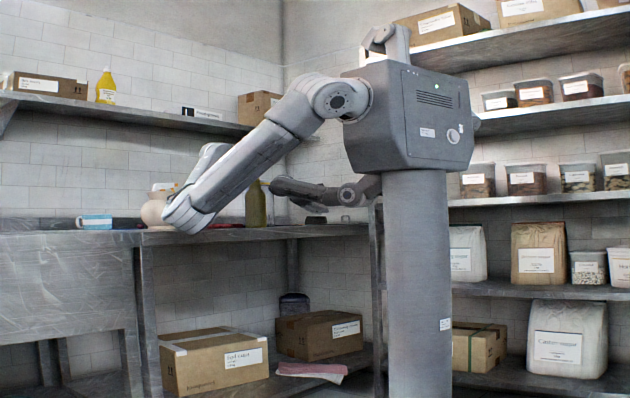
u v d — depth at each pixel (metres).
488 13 2.026
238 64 2.498
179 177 2.183
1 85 1.558
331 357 2.036
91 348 1.783
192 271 2.186
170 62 2.187
